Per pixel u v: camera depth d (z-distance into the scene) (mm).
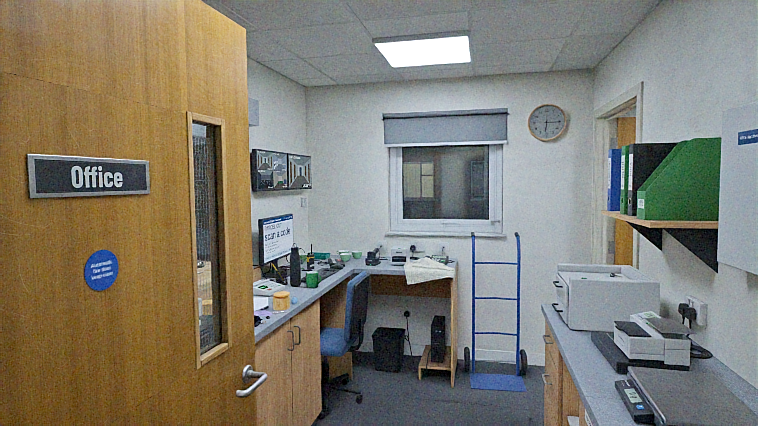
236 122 1290
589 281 1969
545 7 2284
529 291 3774
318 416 2961
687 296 1870
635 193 1887
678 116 2020
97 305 827
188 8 1079
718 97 1677
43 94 724
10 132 673
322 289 2823
